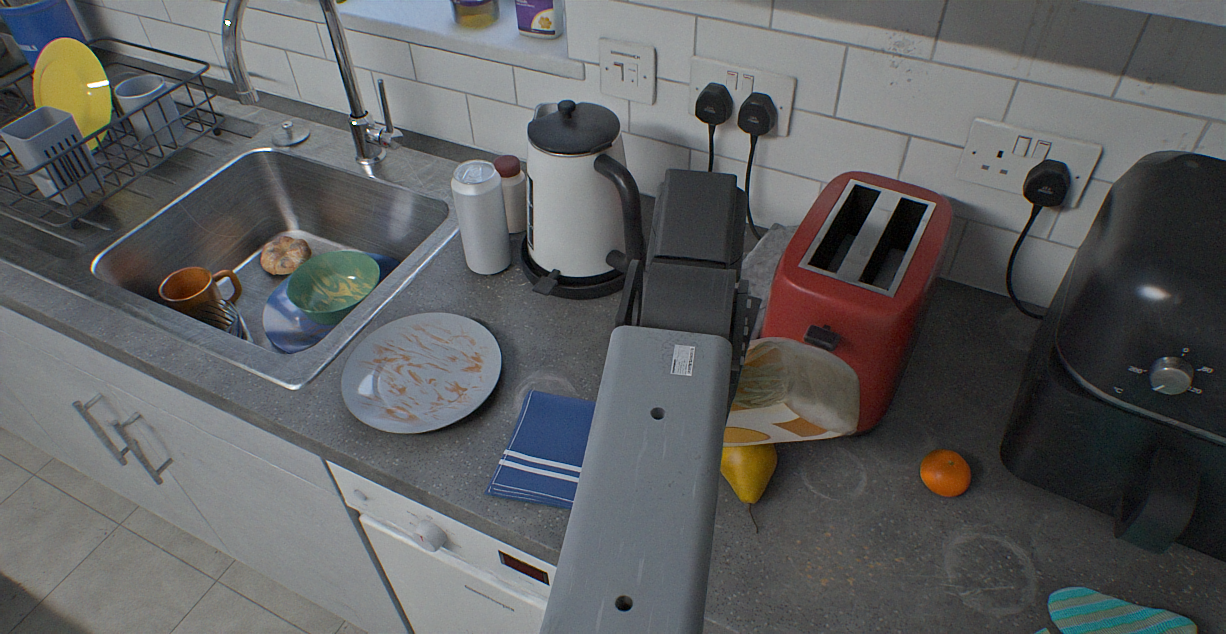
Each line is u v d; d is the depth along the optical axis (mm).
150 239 1248
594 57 1134
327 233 1451
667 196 479
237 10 1006
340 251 1315
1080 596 773
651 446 342
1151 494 698
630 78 1117
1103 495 795
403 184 1286
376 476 916
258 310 1337
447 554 1091
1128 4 531
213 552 1846
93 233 1226
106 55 1650
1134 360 684
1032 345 967
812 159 1084
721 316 390
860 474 884
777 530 837
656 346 374
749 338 576
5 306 1155
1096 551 811
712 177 478
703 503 325
